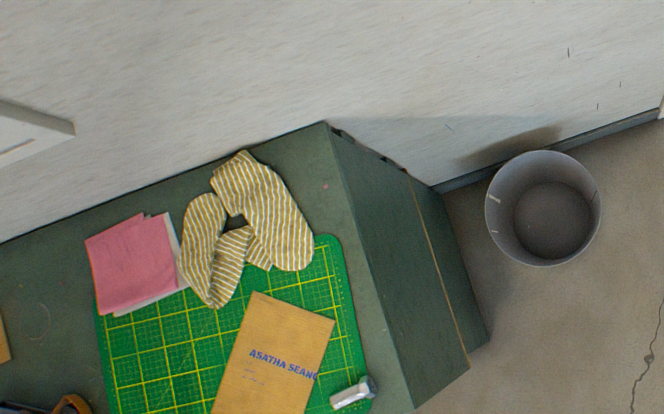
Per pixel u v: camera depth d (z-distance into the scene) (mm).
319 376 1035
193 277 1021
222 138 1008
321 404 1030
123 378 1032
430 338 1269
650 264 1957
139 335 1040
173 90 802
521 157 1636
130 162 961
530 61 1174
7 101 674
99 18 607
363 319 1049
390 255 1198
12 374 1035
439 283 1506
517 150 1827
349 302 1048
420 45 946
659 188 1981
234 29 722
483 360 1925
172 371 1034
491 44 1036
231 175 1046
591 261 1957
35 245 1059
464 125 1416
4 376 1034
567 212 1968
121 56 684
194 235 1053
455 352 1427
